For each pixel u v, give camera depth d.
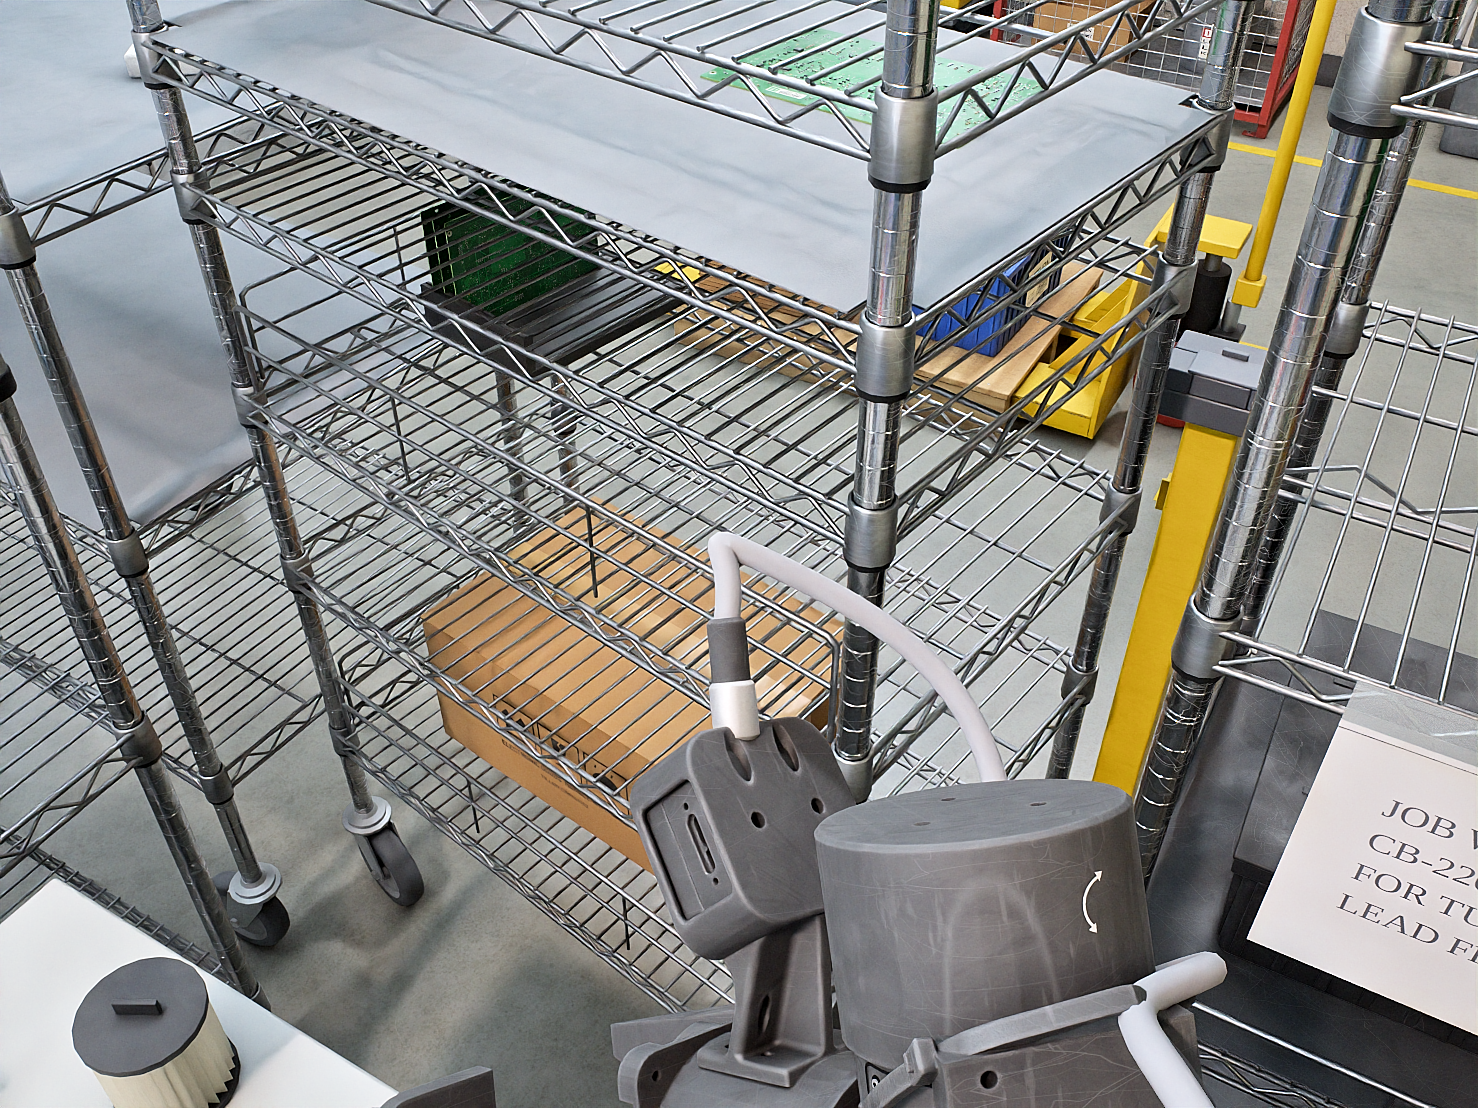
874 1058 0.241
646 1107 0.301
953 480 0.866
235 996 0.902
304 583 1.502
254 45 1.079
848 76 1.014
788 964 0.300
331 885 1.864
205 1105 0.824
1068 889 0.229
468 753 2.056
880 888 0.236
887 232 0.687
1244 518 0.697
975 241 0.801
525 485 1.210
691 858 0.296
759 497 0.866
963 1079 0.217
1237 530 0.703
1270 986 0.989
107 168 1.166
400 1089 1.628
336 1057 0.868
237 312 1.276
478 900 1.845
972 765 2.037
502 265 1.396
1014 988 0.227
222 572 2.393
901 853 0.232
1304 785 0.979
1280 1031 0.960
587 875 1.878
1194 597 0.761
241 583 2.369
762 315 0.778
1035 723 2.104
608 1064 1.655
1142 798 0.853
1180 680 0.782
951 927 0.229
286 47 1.074
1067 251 0.851
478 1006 1.717
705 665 1.356
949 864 0.229
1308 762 0.997
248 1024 0.886
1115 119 0.952
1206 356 1.215
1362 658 1.084
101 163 1.174
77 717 2.114
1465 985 0.793
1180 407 1.223
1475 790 0.712
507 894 1.853
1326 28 2.247
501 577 1.157
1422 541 2.460
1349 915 0.809
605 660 1.474
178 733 2.088
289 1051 0.871
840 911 0.246
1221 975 0.240
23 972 0.915
